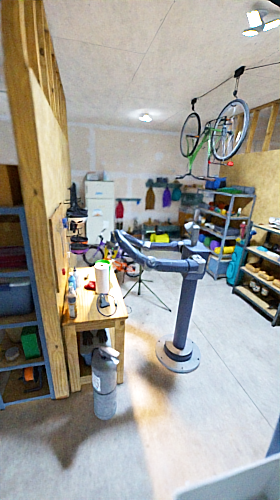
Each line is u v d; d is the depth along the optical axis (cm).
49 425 165.5
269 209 336.5
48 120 144.6
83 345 191.2
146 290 367.2
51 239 131.6
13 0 84.8
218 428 168.7
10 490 129.8
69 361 175.1
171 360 224.1
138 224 670.7
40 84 129.1
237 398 192.5
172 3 147.5
